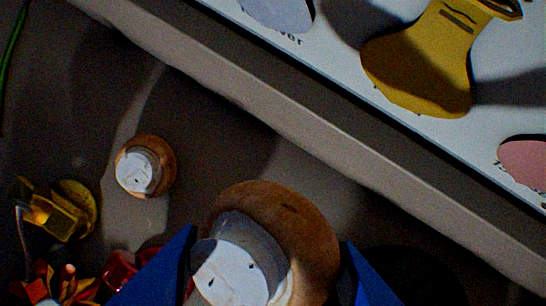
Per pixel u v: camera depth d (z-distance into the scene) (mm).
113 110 453
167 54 408
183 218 436
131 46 462
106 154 447
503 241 304
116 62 460
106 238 436
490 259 386
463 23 135
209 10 322
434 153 299
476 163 254
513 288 417
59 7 472
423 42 165
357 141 301
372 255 404
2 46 468
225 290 170
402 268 401
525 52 141
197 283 176
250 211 169
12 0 475
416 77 193
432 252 425
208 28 314
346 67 243
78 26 468
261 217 167
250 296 165
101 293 428
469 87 176
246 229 172
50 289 402
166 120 450
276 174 440
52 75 461
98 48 463
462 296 396
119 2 333
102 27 466
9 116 456
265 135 445
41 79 461
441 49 160
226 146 445
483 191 293
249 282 163
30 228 439
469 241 370
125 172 407
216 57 315
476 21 134
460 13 136
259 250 166
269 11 219
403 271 401
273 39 270
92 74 459
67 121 453
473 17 133
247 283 164
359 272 165
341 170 421
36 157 449
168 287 142
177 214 437
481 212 291
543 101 159
